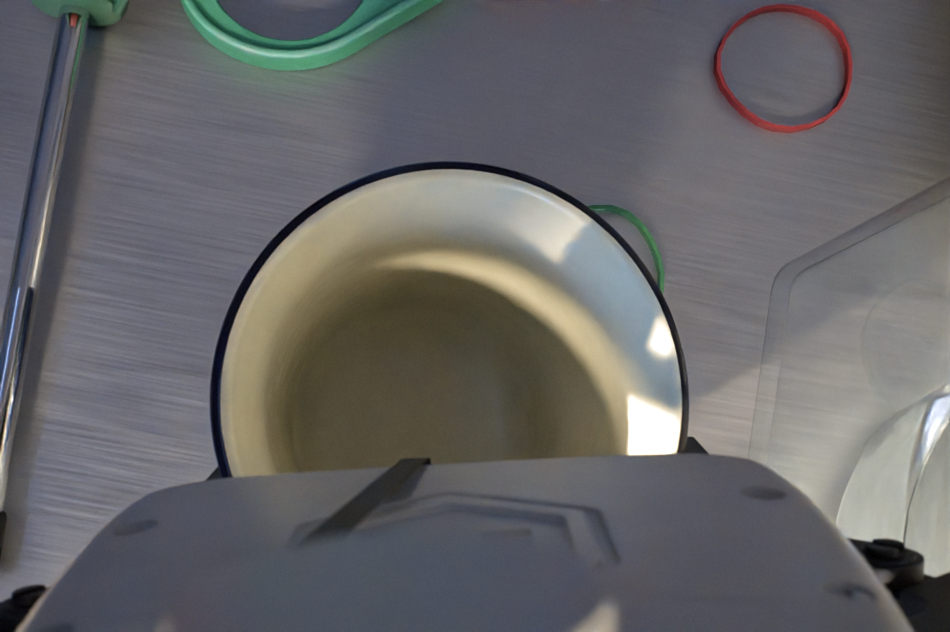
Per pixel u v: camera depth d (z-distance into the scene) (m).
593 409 0.261
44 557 0.313
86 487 0.318
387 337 0.326
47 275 0.325
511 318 0.294
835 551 0.131
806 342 0.353
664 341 0.226
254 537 0.142
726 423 0.346
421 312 0.322
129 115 0.336
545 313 0.271
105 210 0.330
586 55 0.358
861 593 0.118
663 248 0.352
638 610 0.111
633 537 0.134
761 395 0.349
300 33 0.346
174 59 0.340
